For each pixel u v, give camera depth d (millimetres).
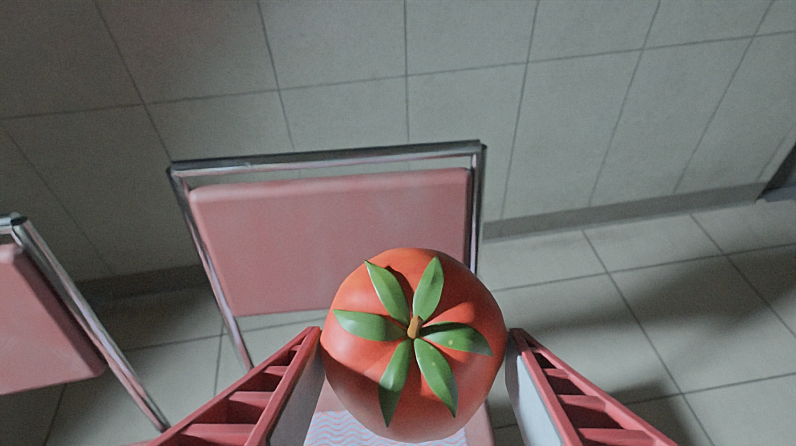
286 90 1103
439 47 1093
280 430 105
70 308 569
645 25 1146
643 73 1243
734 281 1478
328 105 1149
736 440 1151
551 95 1241
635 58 1206
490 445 712
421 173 582
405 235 622
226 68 1043
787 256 1542
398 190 580
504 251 1586
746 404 1211
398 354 130
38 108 1035
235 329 720
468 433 723
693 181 1580
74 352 597
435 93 1176
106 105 1056
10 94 1005
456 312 135
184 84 1052
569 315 1405
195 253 1419
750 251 1561
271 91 1098
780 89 1363
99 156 1140
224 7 956
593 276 1504
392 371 128
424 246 636
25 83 995
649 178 1532
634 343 1337
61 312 566
